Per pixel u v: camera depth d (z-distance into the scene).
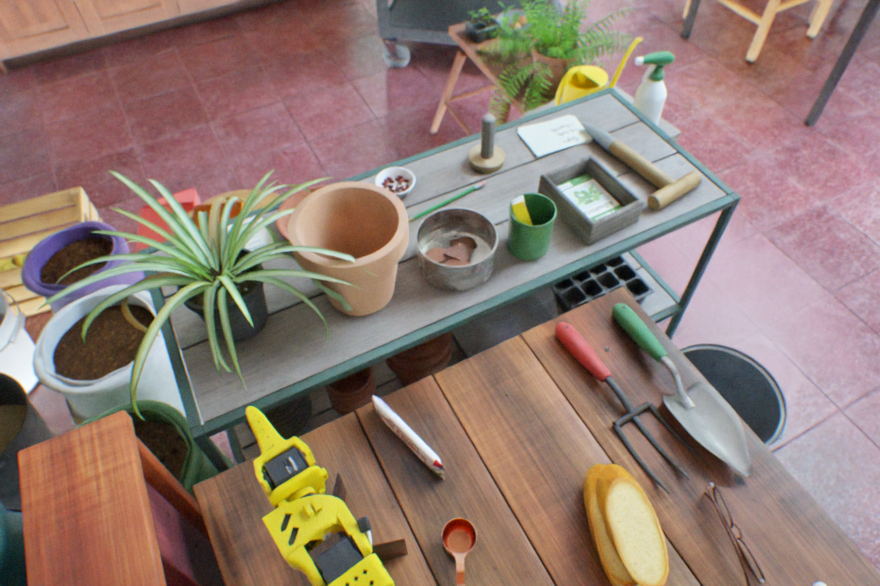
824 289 1.990
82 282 0.711
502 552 0.786
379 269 0.856
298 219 0.888
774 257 2.074
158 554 0.654
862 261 2.061
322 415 1.231
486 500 0.827
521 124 1.267
